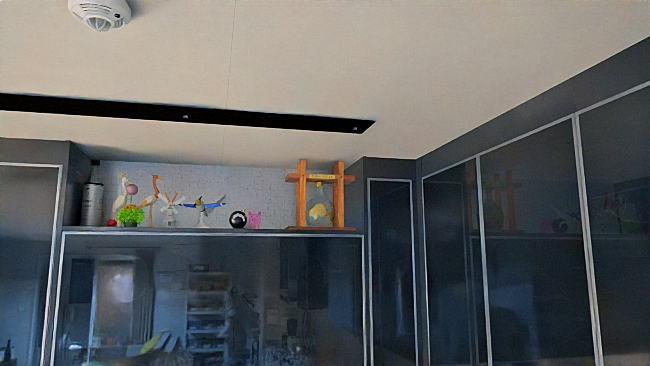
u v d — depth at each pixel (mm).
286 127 1574
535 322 1290
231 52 1052
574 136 1173
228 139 1772
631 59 1023
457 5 866
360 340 1912
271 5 864
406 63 1113
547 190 1263
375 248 1993
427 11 886
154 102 1370
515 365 1368
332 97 1336
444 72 1166
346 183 2141
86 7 810
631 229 1004
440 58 1087
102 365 1675
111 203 2089
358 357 1899
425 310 1956
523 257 1350
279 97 1334
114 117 1461
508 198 1429
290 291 1878
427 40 1000
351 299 1932
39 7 867
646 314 963
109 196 2092
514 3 860
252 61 1099
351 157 2075
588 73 1141
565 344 1179
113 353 1690
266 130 1657
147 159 2097
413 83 1236
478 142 1610
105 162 2112
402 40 1000
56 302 1673
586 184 1131
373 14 896
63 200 1734
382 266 1987
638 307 981
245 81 1218
